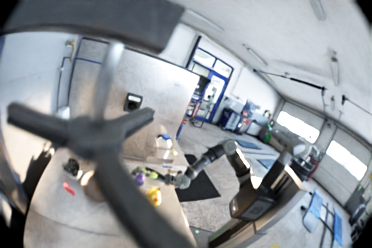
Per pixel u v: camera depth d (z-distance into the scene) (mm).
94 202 386
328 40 934
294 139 378
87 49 619
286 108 6671
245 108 6292
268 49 2942
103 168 106
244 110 6323
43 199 213
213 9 2290
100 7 70
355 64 616
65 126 122
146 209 88
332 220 1073
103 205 399
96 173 116
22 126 78
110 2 71
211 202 1579
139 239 72
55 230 153
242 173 647
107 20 80
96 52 658
